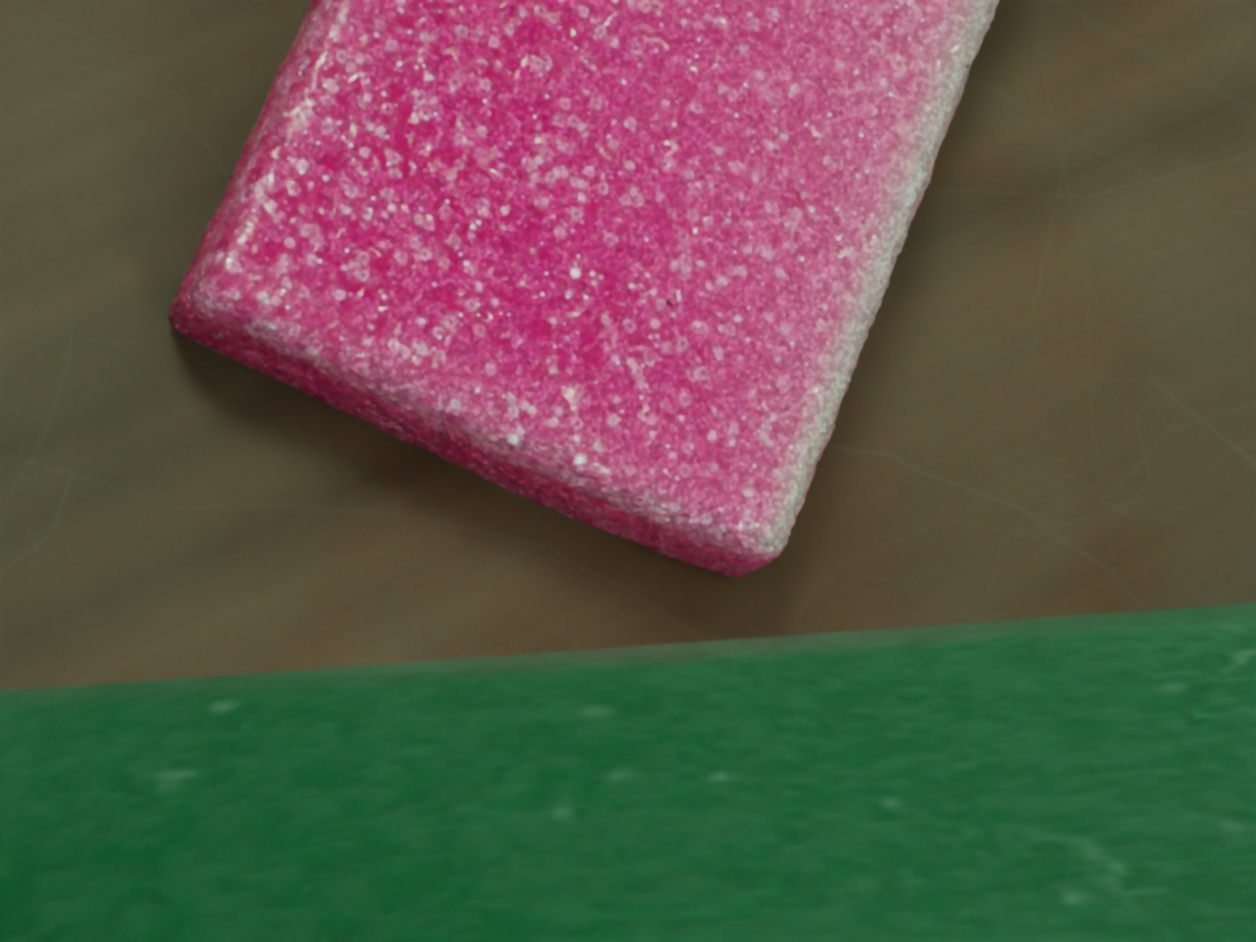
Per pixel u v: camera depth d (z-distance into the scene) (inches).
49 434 11.87
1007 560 12.85
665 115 12.20
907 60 12.53
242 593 11.96
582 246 12.00
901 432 12.83
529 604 12.26
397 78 11.93
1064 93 13.33
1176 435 13.17
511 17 12.10
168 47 12.29
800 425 12.11
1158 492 13.09
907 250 12.99
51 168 12.07
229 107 12.31
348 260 11.74
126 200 12.13
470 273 11.87
